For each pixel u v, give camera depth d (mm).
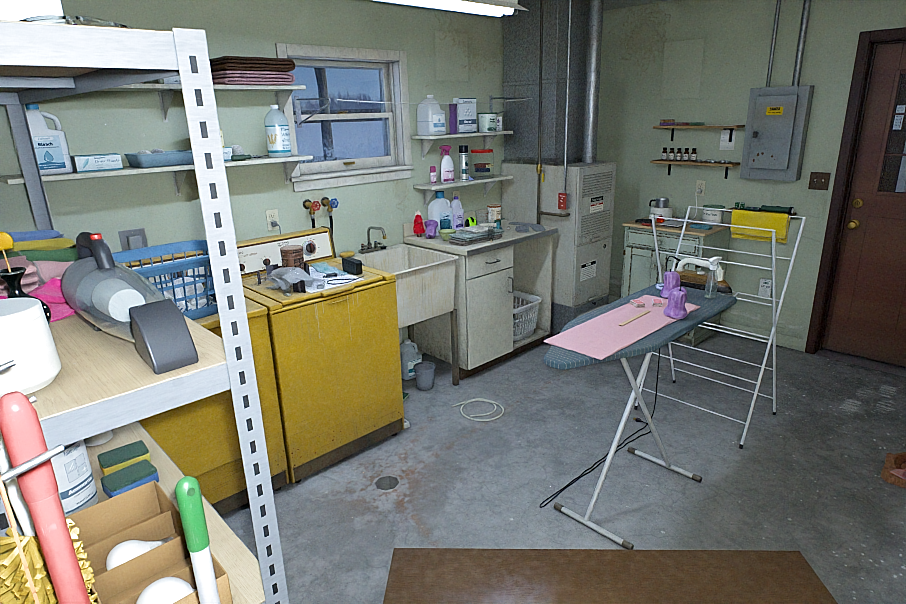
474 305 3656
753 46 3900
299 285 2642
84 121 2534
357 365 2865
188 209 2912
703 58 4149
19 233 1670
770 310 4216
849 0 3471
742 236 3176
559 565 1660
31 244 1533
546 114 4032
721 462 2866
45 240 1560
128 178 2698
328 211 3409
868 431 3098
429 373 3659
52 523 513
